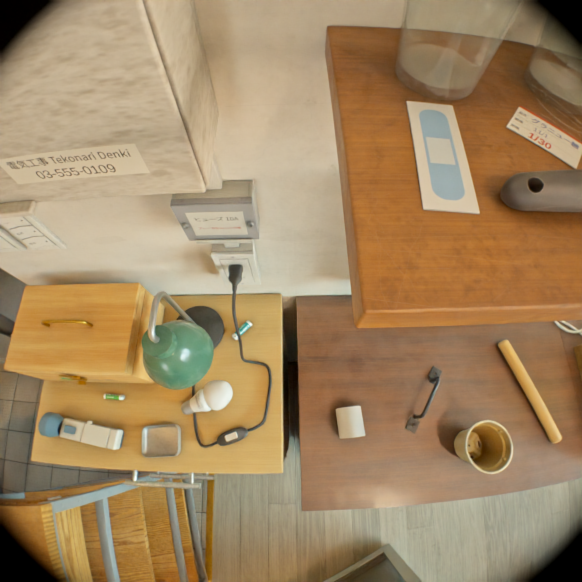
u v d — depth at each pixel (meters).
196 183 0.260
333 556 1.258
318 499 0.593
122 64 0.165
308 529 1.302
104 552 0.673
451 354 0.703
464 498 0.587
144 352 0.505
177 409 0.641
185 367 0.518
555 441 0.604
